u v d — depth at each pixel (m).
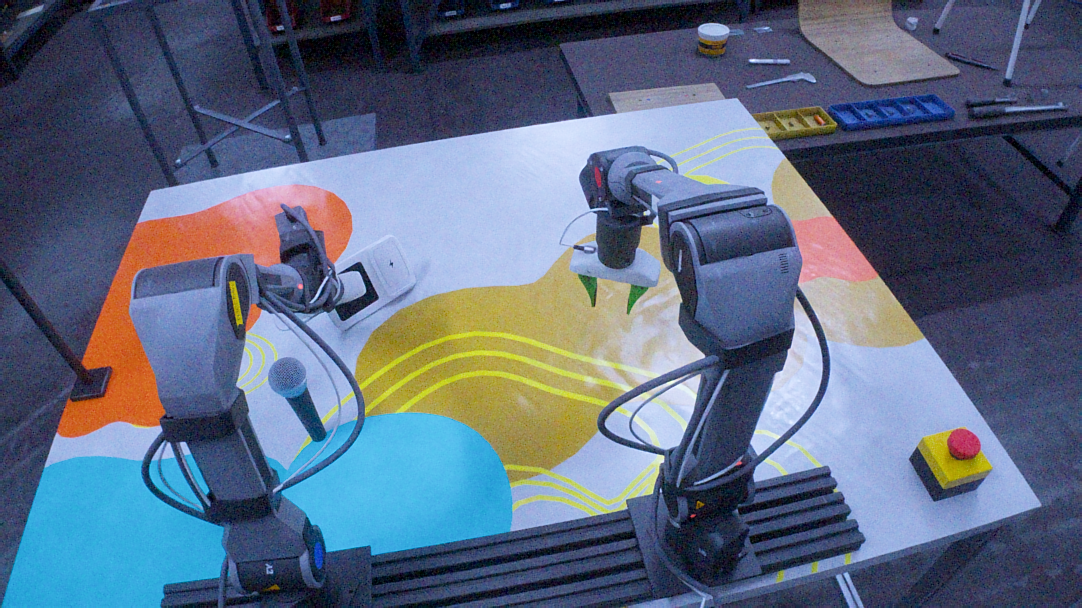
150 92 3.737
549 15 3.505
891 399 0.909
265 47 1.595
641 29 3.771
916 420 0.880
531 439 0.913
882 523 0.780
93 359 1.079
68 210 2.909
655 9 3.975
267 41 1.589
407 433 0.934
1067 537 1.503
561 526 0.786
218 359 0.515
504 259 1.181
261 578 0.614
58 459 0.933
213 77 3.786
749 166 1.331
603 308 1.079
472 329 1.067
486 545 0.778
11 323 2.380
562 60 2.344
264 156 2.208
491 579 0.750
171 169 1.786
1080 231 2.310
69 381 2.144
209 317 0.510
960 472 0.760
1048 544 1.499
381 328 1.083
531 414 0.942
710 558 0.683
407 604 0.731
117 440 0.954
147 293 0.515
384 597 0.742
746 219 0.480
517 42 3.750
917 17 2.390
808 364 0.966
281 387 0.825
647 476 0.858
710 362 0.480
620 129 1.462
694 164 1.348
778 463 0.855
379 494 0.867
